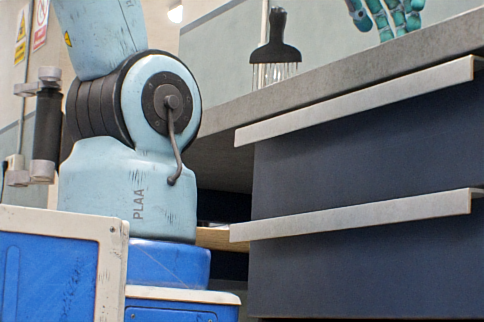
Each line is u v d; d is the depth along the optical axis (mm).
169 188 1251
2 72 5595
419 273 1135
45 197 4637
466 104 1097
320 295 1307
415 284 1139
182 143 1295
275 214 1430
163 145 1275
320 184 1337
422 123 1161
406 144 1184
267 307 1420
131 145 1259
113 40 1267
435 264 1113
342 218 1217
